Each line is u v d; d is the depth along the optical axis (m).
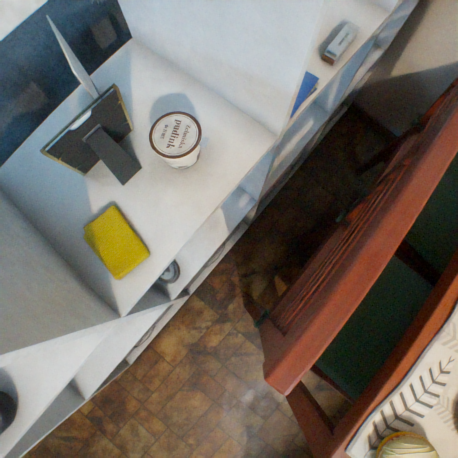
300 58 0.273
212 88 0.451
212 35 0.335
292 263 1.184
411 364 0.417
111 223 0.407
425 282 0.700
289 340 0.261
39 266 0.322
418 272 0.792
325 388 1.088
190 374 1.106
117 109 0.336
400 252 0.782
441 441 0.393
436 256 0.706
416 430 0.396
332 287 0.263
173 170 0.431
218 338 1.132
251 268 1.182
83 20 0.828
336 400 1.078
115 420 1.071
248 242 1.201
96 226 0.406
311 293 0.404
